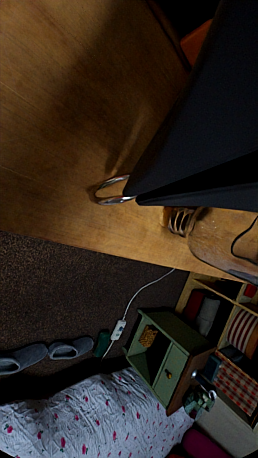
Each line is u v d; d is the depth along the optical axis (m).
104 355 1.242
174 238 0.157
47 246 0.825
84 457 0.733
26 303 0.830
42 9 0.068
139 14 0.091
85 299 1.030
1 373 0.783
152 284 1.379
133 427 0.942
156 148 0.053
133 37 0.092
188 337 1.181
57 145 0.083
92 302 1.067
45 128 0.079
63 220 0.094
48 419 0.756
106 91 0.091
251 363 1.493
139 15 0.091
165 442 1.277
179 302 1.676
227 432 1.476
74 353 1.049
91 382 0.959
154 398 1.107
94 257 0.996
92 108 0.089
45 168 0.083
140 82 0.101
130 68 0.095
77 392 0.904
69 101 0.082
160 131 0.058
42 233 0.089
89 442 0.769
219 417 1.544
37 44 0.070
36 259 0.809
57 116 0.081
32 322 0.871
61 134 0.083
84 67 0.082
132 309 1.309
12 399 0.908
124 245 0.124
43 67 0.073
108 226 0.112
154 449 1.217
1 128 0.070
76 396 0.887
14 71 0.068
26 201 0.082
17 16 0.064
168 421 1.196
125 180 0.111
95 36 0.082
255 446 1.318
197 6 0.092
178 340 1.098
